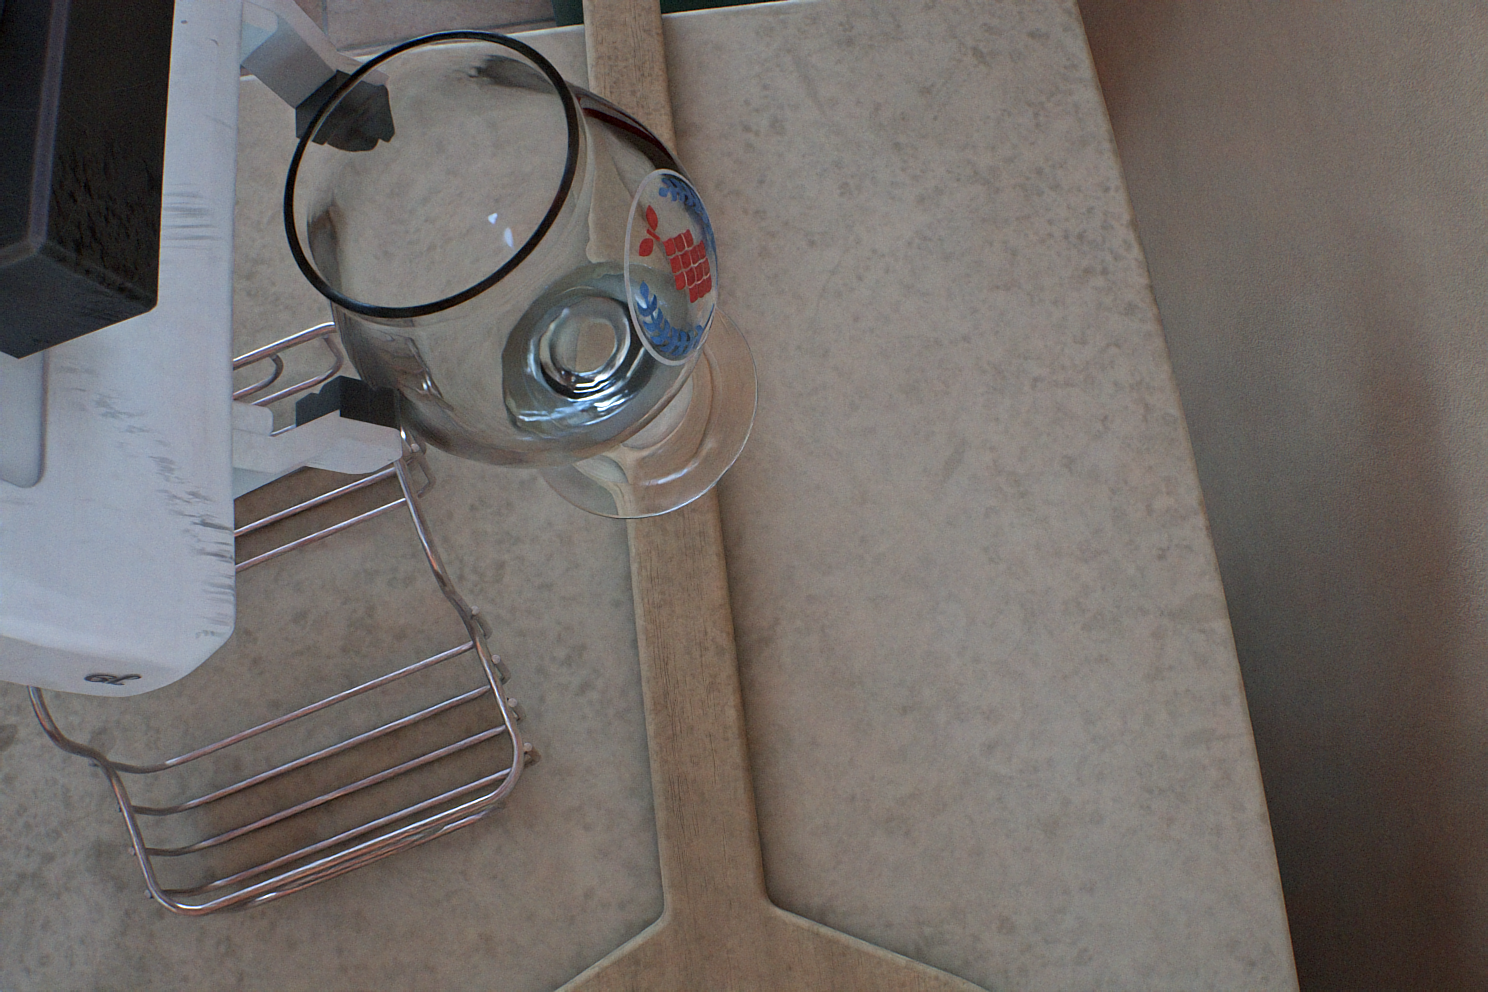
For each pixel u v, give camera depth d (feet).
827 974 1.620
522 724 1.711
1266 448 2.596
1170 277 2.950
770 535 1.778
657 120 1.868
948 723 1.731
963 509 1.795
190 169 0.882
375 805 1.680
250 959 1.629
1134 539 1.795
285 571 1.742
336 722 1.701
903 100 1.930
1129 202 1.910
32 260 0.579
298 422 1.002
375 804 1.680
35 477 0.760
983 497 1.800
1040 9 1.976
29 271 0.587
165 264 0.851
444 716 1.709
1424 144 1.881
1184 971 1.669
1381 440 2.150
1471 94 1.739
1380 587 2.217
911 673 1.744
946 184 1.901
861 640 1.751
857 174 1.900
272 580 1.739
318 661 1.718
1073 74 1.952
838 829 1.696
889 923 1.671
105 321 0.645
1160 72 2.809
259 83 1.902
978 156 1.914
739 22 1.950
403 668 1.720
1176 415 1.837
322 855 1.663
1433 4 1.784
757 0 4.708
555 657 1.731
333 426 0.957
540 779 1.696
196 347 0.854
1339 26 2.054
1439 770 2.083
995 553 1.783
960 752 1.723
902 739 1.724
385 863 1.664
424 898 1.656
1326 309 2.271
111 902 1.636
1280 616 2.633
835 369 1.832
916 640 1.754
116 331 0.814
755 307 1.848
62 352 0.783
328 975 1.629
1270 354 2.518
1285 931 1.686
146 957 1.622
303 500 1.765
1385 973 2.325
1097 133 1.931
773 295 1.853
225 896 1.486
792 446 1.806
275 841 1.664
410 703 1.711
